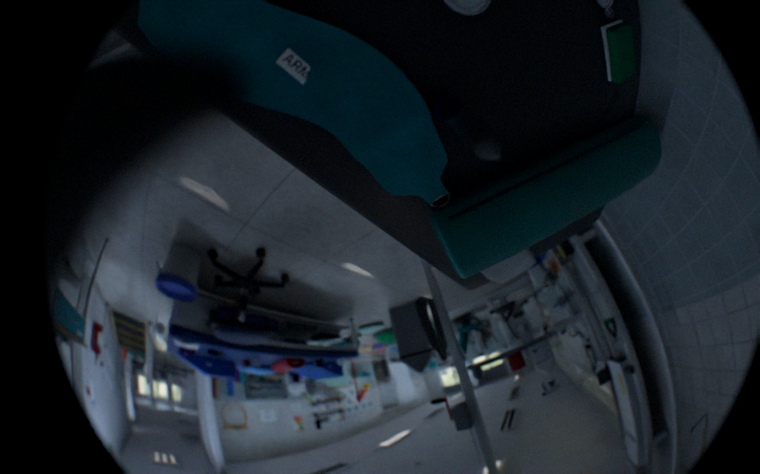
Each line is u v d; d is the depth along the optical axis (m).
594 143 0.284
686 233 0.282
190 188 0.656
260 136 0.194
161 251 0.823
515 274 0.696
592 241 1.048
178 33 0.052
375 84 0.183
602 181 0.289
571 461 0.973
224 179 0.710
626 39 0.104
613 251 0.828
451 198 0.367
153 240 0.734
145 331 1.434
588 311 1.147
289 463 2.363
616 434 0.885
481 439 0.658
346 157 0.253
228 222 0.895
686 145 0.186
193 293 0.856
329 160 0.249
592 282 1.036
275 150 0.216
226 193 0.766
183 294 0.876
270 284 1.296
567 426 1.734
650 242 0.497
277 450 2.721
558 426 1.880
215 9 0.057
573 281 1.288
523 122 0.263
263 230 1.024
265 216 0.955
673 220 0.336
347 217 1.134
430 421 4.936
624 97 0.220
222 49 0.092
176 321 0.835
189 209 0.730
